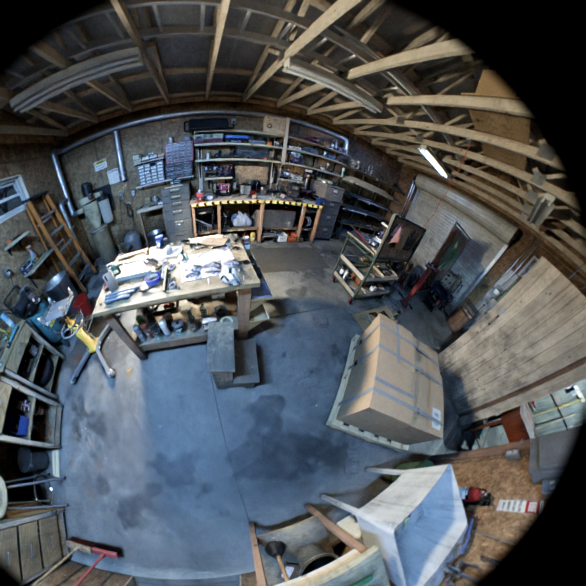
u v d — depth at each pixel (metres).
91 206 1.725
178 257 1.239
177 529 0.600
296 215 3.034
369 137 1.798
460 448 0.723
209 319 1.529
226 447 1.141
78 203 1.736
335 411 1.320
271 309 2.055
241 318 1.426
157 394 1.361
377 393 0.878
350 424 1.135
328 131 1.754
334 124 1.646
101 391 1.264
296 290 2.289
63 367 1.305
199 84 0.873
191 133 1.639
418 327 2.035
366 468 0.933
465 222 1.364
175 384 1.443
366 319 2.050
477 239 1.222
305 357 1.690
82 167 1.291
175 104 1.123
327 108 1.140
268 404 1.393
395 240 1.265
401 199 2.822
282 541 0.478
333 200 2.651
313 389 1.482
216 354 1.123
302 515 0.737
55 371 1.241
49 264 1.380
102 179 1.665
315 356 1.700
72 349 1.478
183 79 0.715
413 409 0.765
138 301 0.973
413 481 0.392
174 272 1.155
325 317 2.029
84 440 0.901
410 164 1.877
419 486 0.324
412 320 2.124
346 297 2.291
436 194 1.662
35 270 1.004
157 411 1.263
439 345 1.810
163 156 1.754
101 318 1.822
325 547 0.403
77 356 1.438
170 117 1.255
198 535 0.592
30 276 1.014
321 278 2.508
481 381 0.769
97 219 1.996
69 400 1.096
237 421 1.288
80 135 0.849
